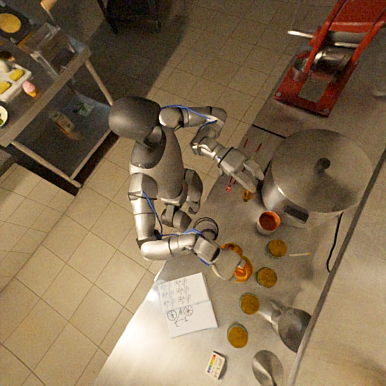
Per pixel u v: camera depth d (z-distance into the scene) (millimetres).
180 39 2523
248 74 2239
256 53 2317
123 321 1630
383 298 335
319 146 757
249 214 965
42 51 1286
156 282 920
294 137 786
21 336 1688
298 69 1161
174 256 688
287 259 888
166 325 863
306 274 862
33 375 1600
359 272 348
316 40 922
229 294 872
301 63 1133
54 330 1669
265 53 2303
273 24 2417
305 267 870
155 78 2374
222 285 885
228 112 2119
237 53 2349
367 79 1113
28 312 1736
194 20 2595
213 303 868
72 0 2932
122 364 838
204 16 2595
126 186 1992
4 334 1710
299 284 853
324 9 2370
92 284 1745
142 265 1746
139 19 2464
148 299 902
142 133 578
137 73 2430
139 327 872
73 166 1889
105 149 2151
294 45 2288
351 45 962
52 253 1869
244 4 2568
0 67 1395
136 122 563
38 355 1632
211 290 884
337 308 336
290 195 721
